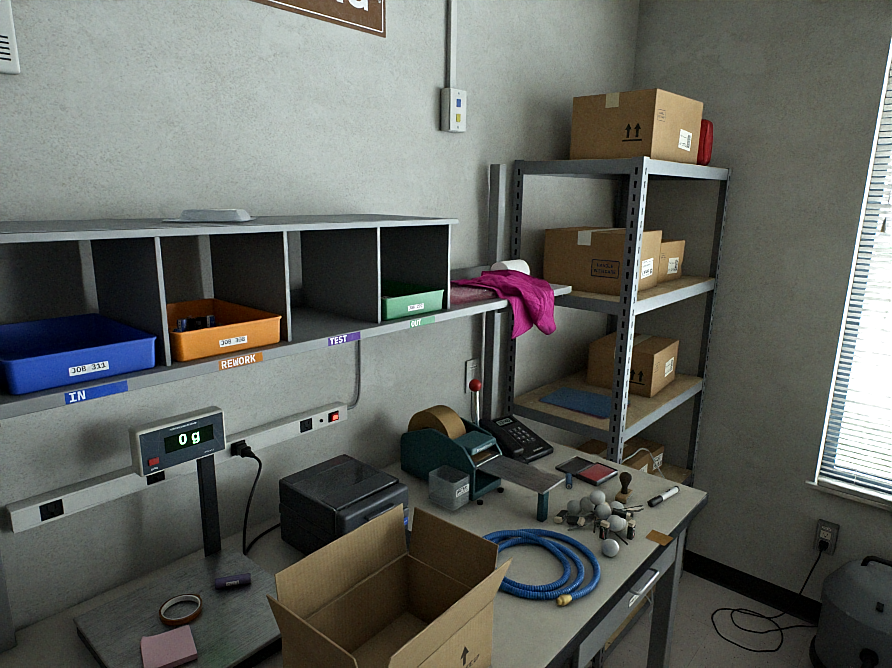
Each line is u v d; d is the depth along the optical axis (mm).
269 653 1012
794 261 2258
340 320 1265
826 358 2240
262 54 1268
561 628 1107
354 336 1171
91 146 1055
